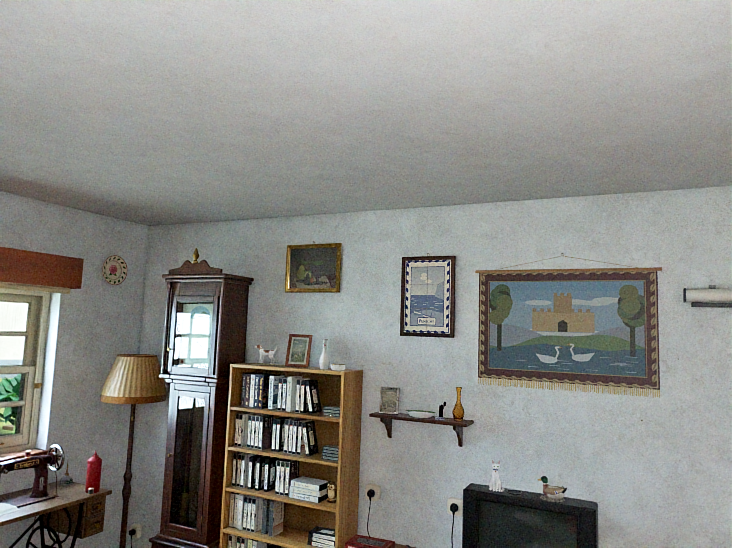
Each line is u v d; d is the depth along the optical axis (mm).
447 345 3161
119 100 1884
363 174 2670
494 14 1303
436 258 3227
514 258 3054
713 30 1338
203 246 4024
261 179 2824
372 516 3240
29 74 1708
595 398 2801
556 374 2889
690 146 2135
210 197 3259
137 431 4098
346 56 1527
